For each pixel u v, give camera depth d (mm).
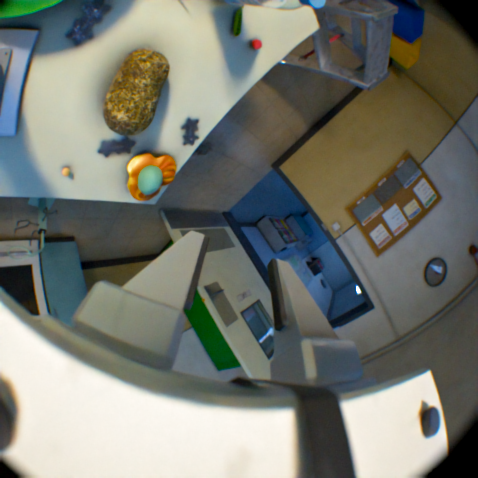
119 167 421
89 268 1914
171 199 1905
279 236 3746
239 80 368
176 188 1799
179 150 486
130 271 2319
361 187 1697
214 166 1810
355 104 1601
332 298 4810
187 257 51
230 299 1778
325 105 1687
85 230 1522
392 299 1469
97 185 422
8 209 784
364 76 513
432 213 1187
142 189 412
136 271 2386
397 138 1363
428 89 887
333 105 1738
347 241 1818
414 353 994
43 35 85
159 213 1997
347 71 573
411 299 1321
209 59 290
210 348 2239
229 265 2101
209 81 341
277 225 4174
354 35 445
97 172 391
